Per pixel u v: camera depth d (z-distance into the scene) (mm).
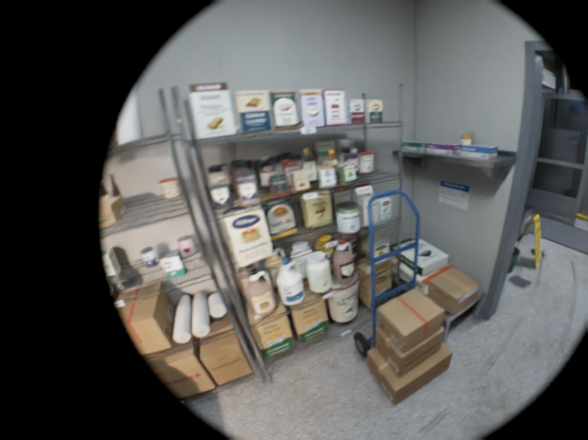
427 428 1155
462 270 2011
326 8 1357
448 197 1953
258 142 1424
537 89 1191
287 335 1527
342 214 1430
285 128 1132
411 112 2001
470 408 1228
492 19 1216
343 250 1553
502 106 1371
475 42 1378
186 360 1127
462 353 1612
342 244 1547
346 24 1462
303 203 1527
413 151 1825
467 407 1238
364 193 1737
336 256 1556
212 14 1039
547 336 1614
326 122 1255
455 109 1676
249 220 1156
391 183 2129
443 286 1676
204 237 1414
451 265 1980
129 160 1063
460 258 2000
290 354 1703
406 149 1948
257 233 1185
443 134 1834
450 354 1427
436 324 1328
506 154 1435
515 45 1169
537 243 2433
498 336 1707
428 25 1635
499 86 1347
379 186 2063
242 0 1091
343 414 1276
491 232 1679
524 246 2922
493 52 1303
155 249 1267
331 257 1736
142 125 1051
